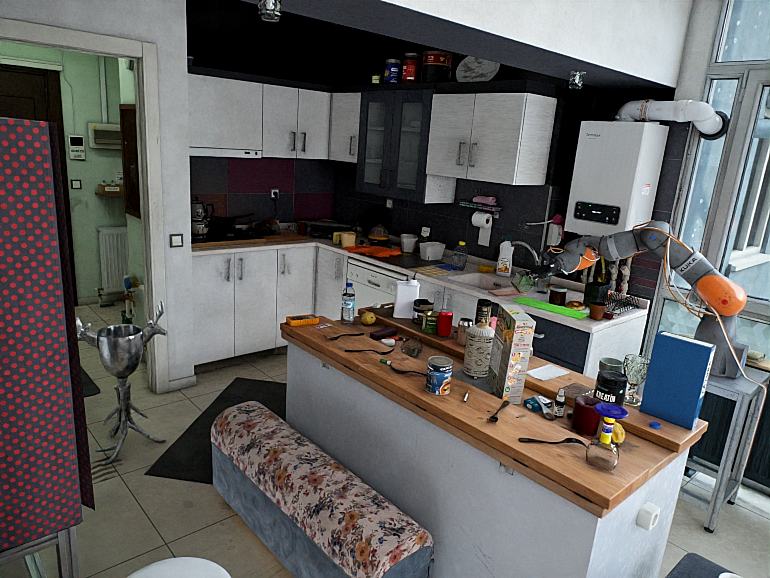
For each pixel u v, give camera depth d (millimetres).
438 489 1928
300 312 4322
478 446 1728
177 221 3384
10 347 1108
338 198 4953
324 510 1933
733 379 2562
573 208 3252
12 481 1173
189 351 3651
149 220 3260
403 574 1796
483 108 3276
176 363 3610
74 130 4774
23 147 1044
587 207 3185
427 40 2177
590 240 2852
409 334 2580
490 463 1735
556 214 3440
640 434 1809
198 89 3647
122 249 5163
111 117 4941
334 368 2310
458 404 1873
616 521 1580
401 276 3587
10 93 4417
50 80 4557
